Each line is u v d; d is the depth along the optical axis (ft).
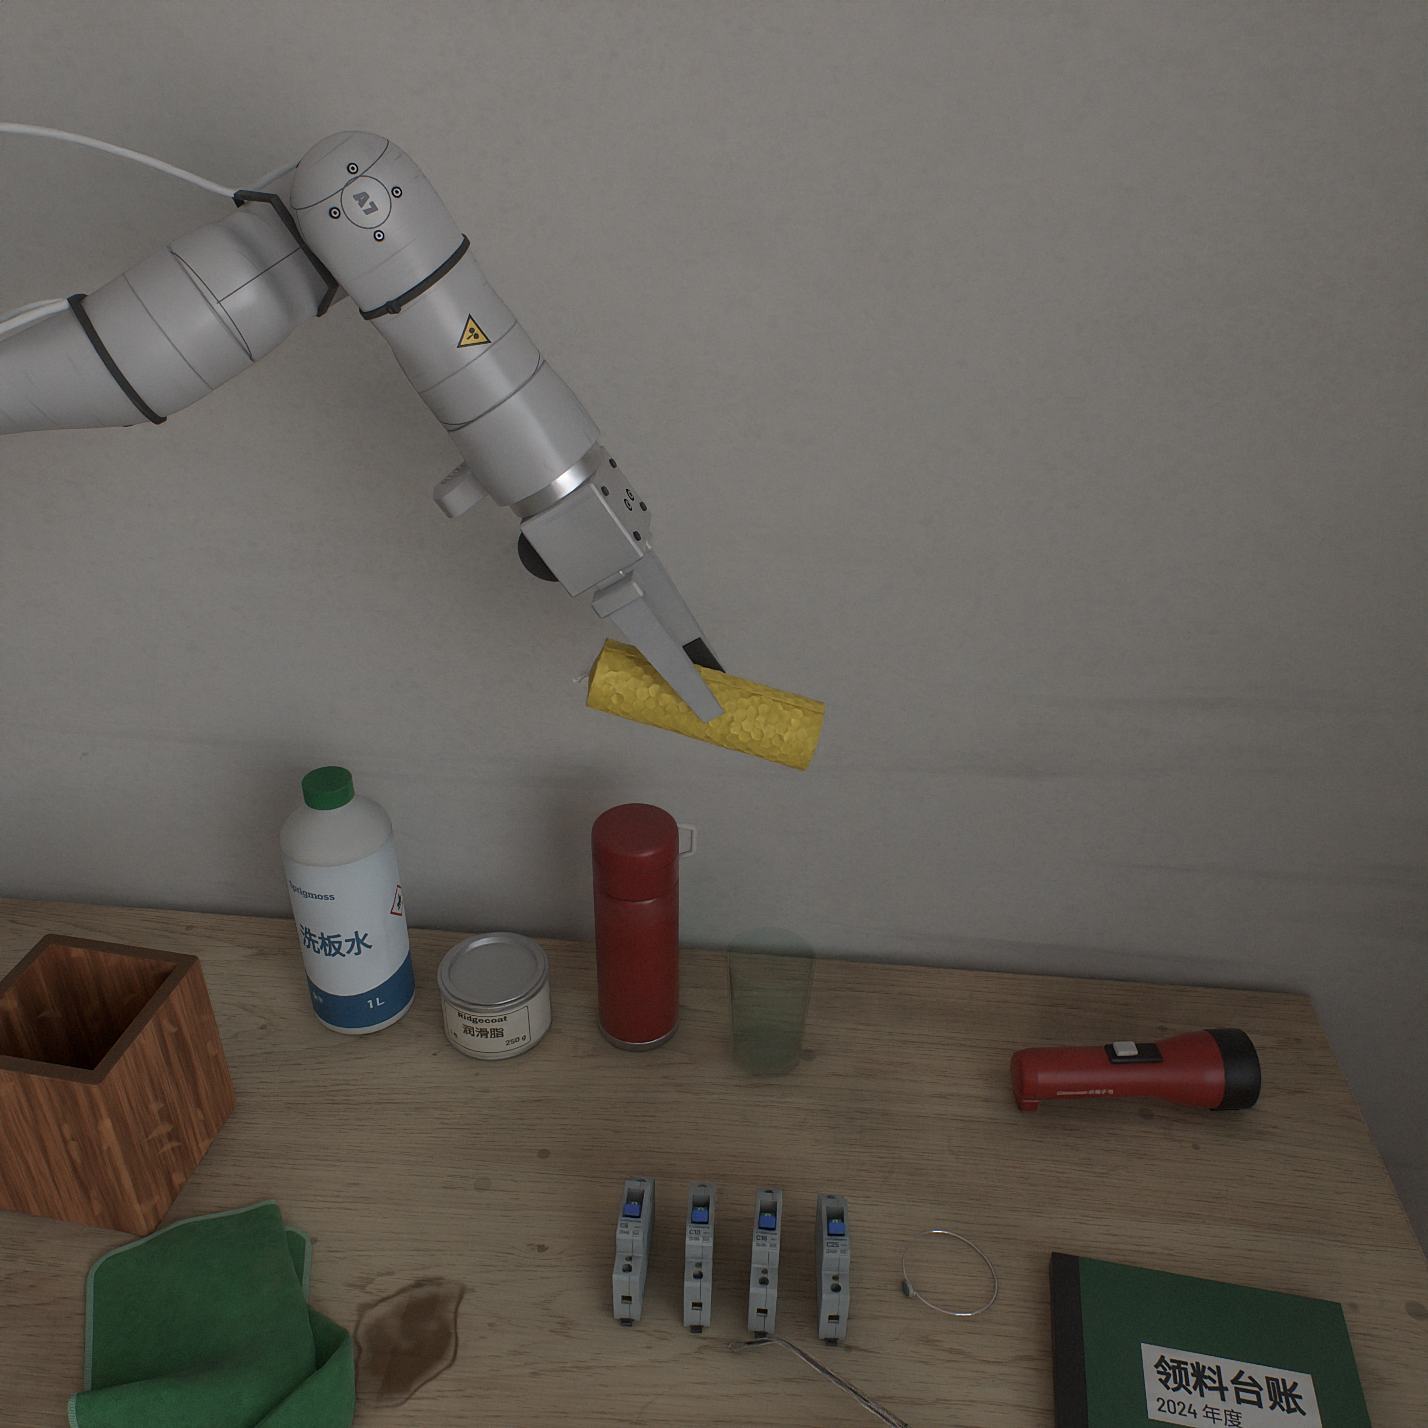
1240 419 2.887
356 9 2.616
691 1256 2.713
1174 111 2.574
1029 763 3.421
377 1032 3.476
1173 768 3.387
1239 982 3.752
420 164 2.763
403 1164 3.103
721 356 2.922
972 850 3.590
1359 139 2.569
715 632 3.301
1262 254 2.700
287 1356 2.595
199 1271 2.784
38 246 2.936
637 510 2.508
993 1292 2.830
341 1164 3.100
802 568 3.183
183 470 3.200
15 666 3.566
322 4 2.617
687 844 3.674
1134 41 2.516
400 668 3.450
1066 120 2.601
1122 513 3.029
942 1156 3.147
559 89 2.659
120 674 3.547
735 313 2.868
